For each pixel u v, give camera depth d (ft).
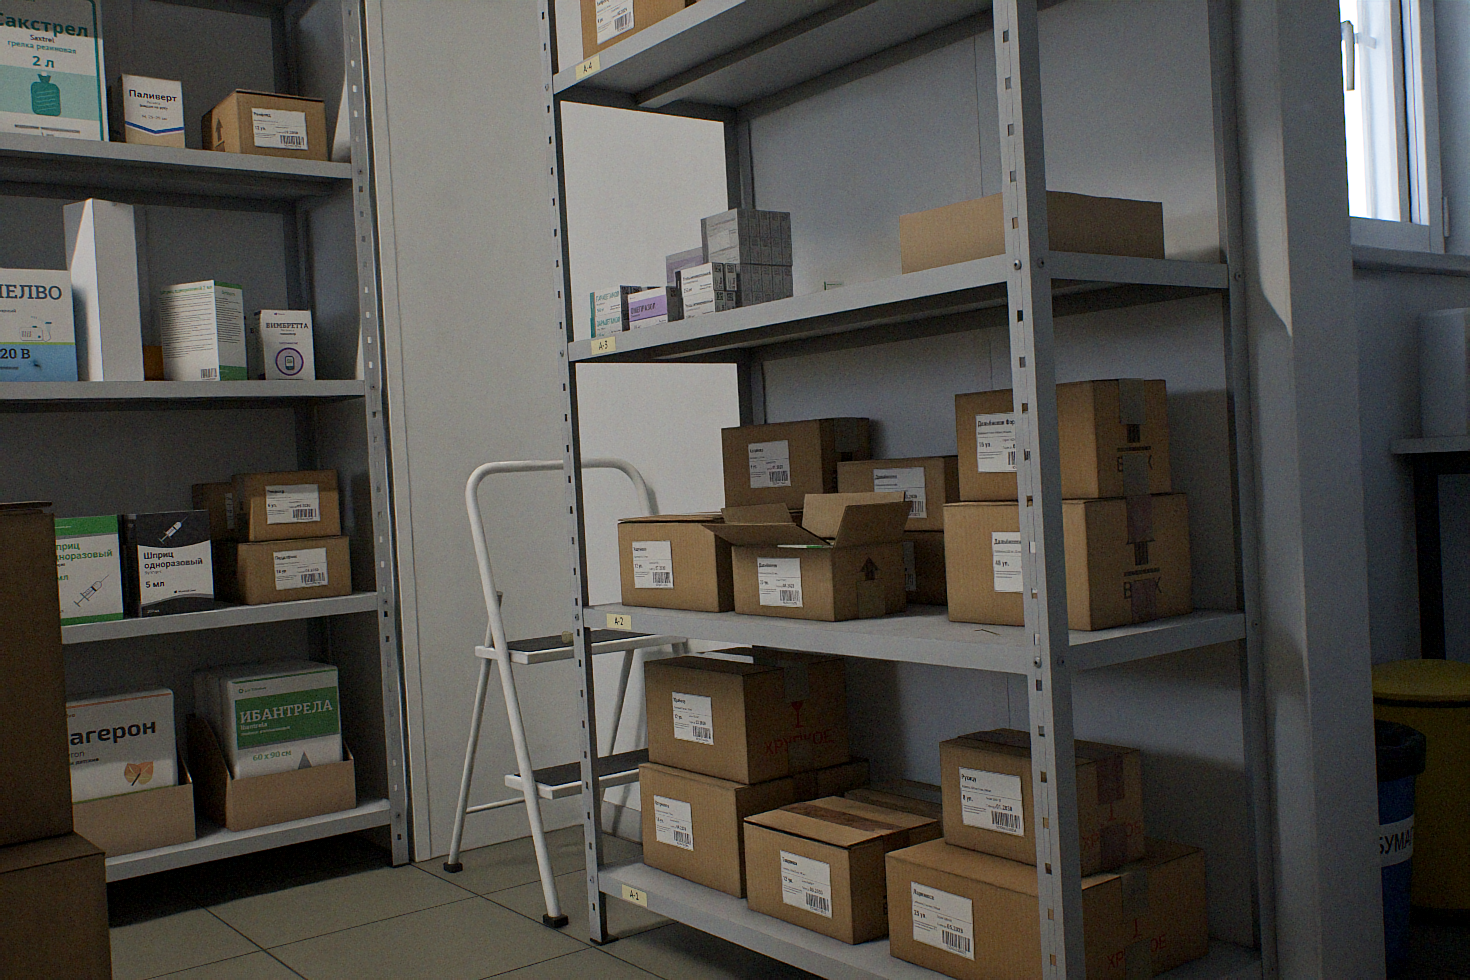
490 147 9.812
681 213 8.836
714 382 8.657
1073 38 6.363
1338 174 5.813
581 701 7.535
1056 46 6.442
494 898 8.470
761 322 6.150
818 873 6.296
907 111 7.218
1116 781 5.601
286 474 9.110
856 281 7.592
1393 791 6.369
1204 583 5.976
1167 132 6.000
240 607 8.809
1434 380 8.027
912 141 7.202
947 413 7.110
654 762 7.616
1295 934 5.726
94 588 8.278
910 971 5.801
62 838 2.839
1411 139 9.438
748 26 6.774
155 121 8.952
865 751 7.740
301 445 10.272
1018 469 5.024
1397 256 7.960
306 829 8.921
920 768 7.404
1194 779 6.068
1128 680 6.315
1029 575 5.011
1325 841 5.657
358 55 9.222
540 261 10.036
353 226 9.647
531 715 9.922
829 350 7.756
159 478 9.681
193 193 9.805
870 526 6.242
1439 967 6.564
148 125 8.925
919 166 7.172
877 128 7.399
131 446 9.581
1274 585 5.716
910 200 7.236
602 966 7.192
